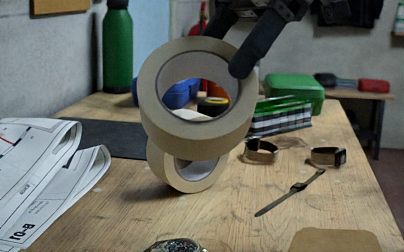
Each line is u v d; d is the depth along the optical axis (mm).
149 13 2038
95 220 613
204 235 583
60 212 620
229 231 595
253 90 458
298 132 1038
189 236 580
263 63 3482
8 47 941
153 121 439
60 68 1189
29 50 1028
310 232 526
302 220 627
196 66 499
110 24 1330
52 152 729
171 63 476
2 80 929
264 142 889
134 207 655
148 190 714
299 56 3425
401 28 3163
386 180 2831
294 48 3417
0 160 657
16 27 964
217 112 1120
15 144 699
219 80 508
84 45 1327
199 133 435
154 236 577
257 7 500
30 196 637
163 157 665
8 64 947
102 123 1059
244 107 449
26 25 1004
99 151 783
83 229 587
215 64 488
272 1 453
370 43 3313
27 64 1024
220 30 541
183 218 627
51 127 738
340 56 3374
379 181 2815
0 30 905
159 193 705
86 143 917
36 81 1071
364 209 660
